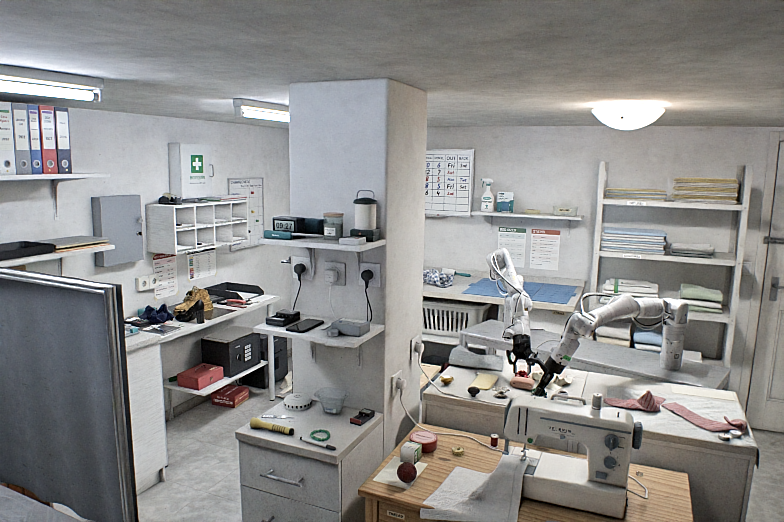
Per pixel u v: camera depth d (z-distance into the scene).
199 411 4.147
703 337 3.981
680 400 2.296
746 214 3.427
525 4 1.035
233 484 3.207
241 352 4.077
